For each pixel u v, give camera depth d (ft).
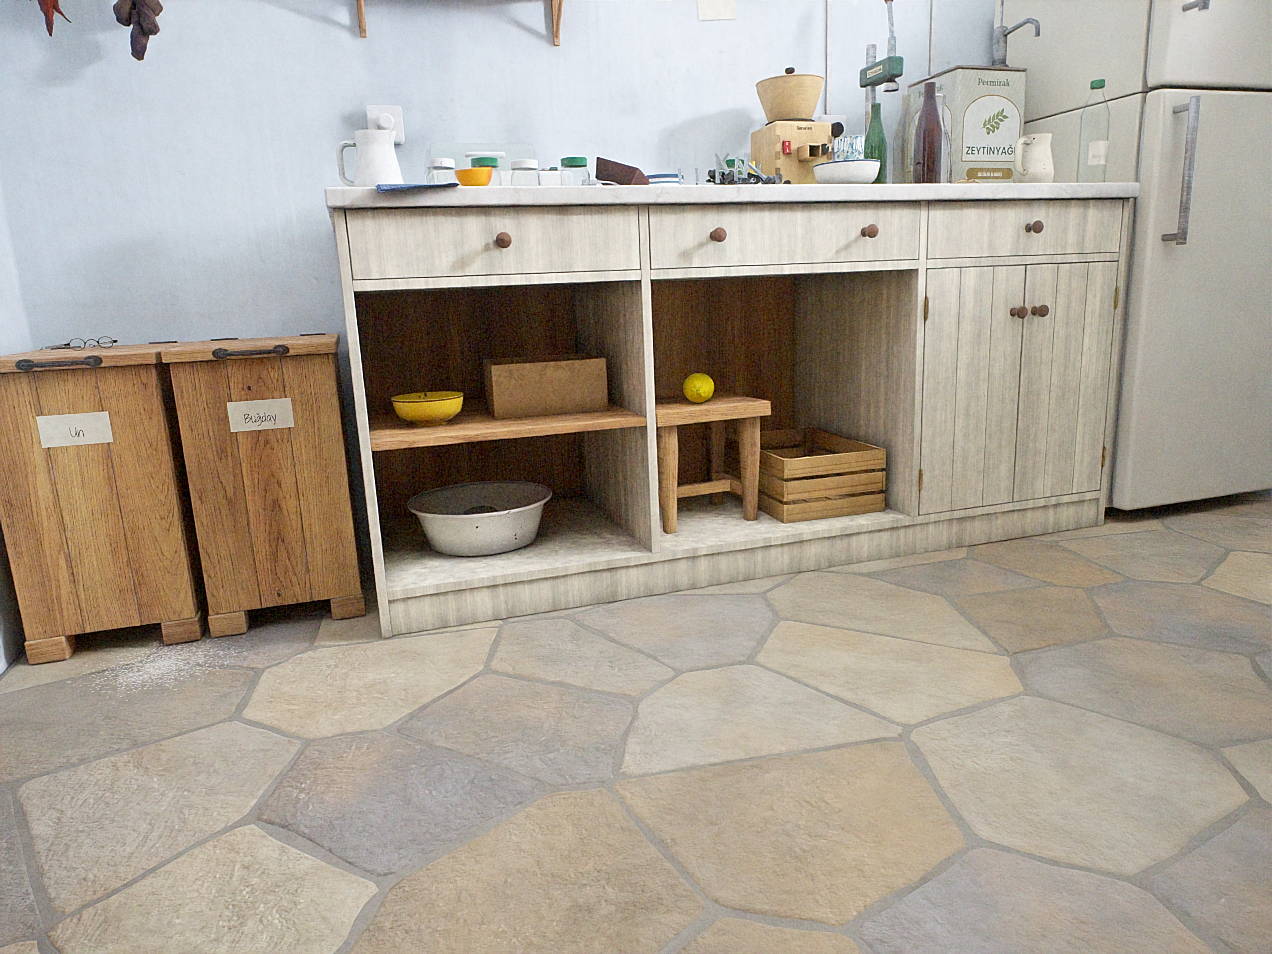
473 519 6.104
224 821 3.737
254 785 4.006
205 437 5.545
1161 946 2.821
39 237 6.319
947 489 6.870
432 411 5.834
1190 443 7.477
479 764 4.109
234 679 5.155
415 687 4.943
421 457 7.445
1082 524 7.417
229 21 6.422
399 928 3.053
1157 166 6.786
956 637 5.301
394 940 2.996
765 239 5.961
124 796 3.960
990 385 6.803
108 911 3.202
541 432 5.741
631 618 5.839
